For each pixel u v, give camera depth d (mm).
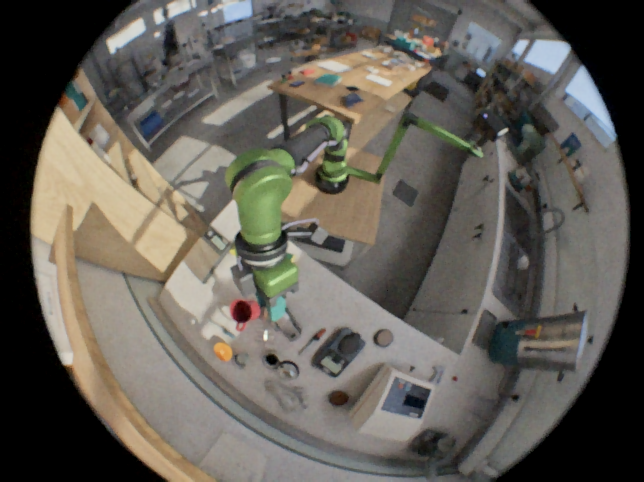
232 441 204
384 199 1845
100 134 339
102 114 331
